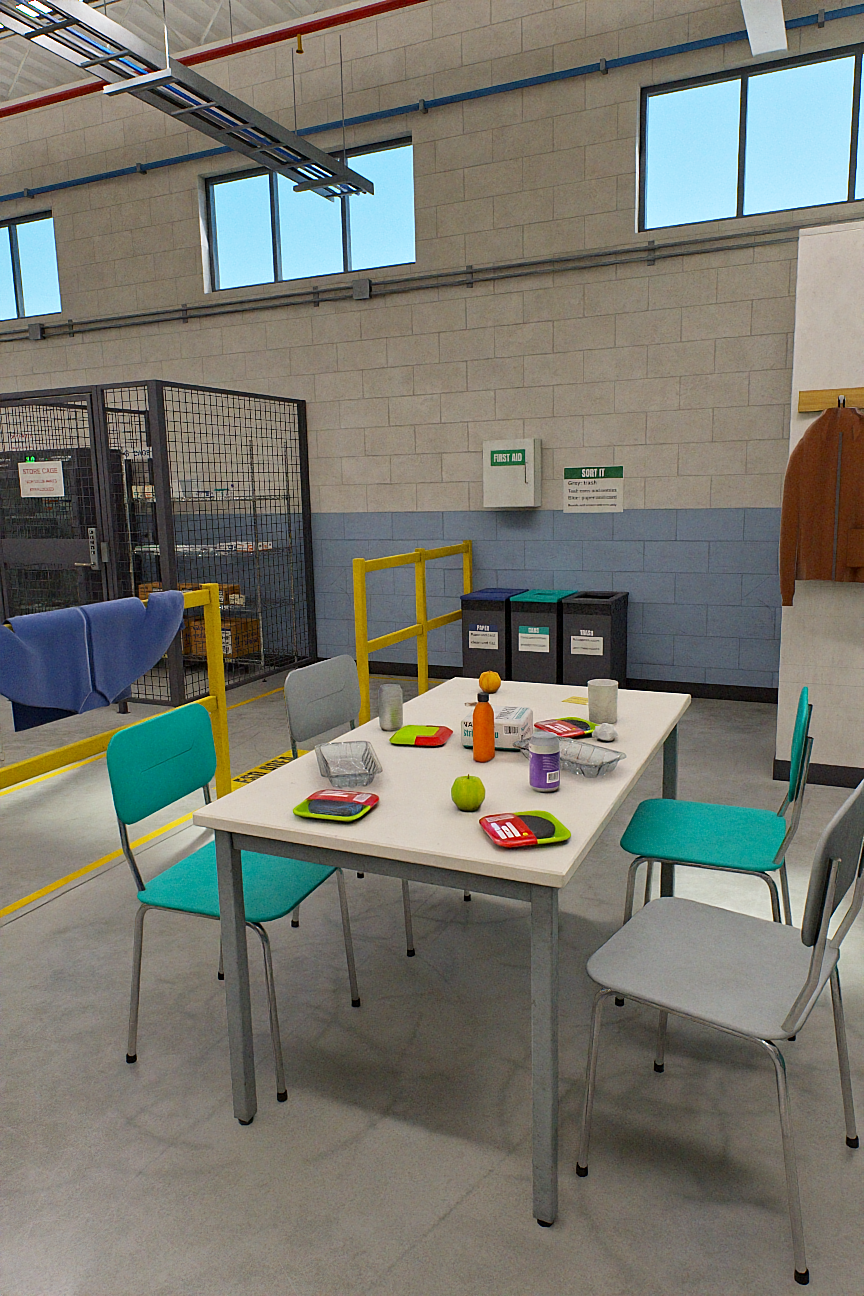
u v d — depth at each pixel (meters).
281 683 6.520
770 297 5.223
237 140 4.999
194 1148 1.923
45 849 3.568
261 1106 2.049
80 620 3.017
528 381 5.908
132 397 7.309
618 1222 1.704
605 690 2.432
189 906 2.066
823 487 3.807
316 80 6.182
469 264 5.944
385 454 6.435
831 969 1.740
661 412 5.587
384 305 6.247
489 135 5.748
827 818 3.692
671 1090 2.069
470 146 5.811
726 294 5.319
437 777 2.038
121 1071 2.186
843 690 3.993
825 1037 2.251
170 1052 2.255
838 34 4.870
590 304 5.659
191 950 2.754
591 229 5.581
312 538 6.810
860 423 3.703
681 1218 1.710
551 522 6.002
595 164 5.507
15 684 2.770
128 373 7.285
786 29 4.932
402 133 6.017
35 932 2.892
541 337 5.824
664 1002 1.642
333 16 4.274
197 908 2.056
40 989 2.557
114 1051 2.265
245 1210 1.754
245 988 1.943
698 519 5.600
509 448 5.863
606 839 3.531
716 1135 1.924
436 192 5.957
